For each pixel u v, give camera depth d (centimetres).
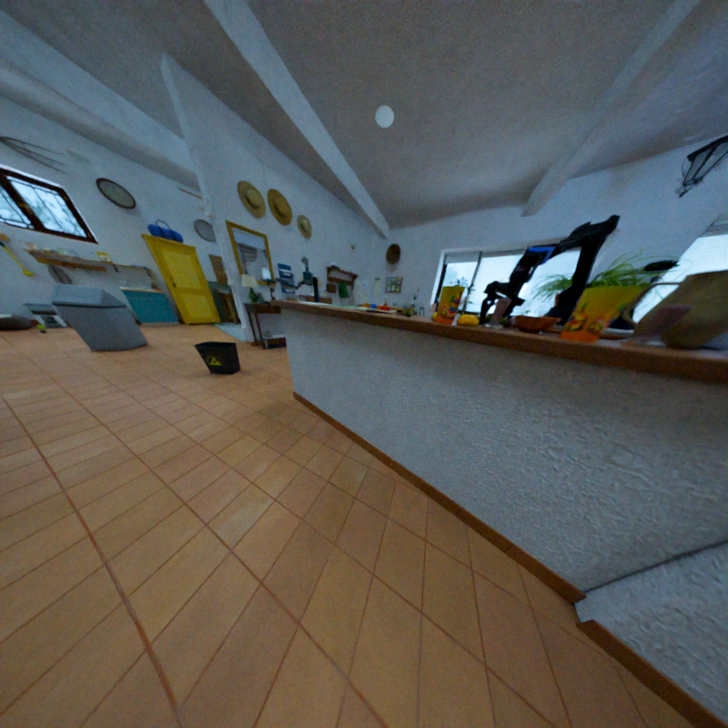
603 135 171.5
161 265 365.1
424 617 57.0
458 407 65.9
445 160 242.0
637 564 49.5
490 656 52.6
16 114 266.4
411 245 432.0
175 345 278.7
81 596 57.3
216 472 94.0
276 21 142.5
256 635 52.0
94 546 66.8
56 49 193.3
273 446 112.6
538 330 49.7
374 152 239.5
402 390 80.3
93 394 147.9
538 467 55.9
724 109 188.5
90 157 305.4
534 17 131.3
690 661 46.0
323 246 366.1
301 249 329.7
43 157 282.2
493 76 158.8
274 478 93.4
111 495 81.7
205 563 63.8
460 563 69.4
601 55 147.4
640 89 141.2
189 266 396.2
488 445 63.5
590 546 54.6
